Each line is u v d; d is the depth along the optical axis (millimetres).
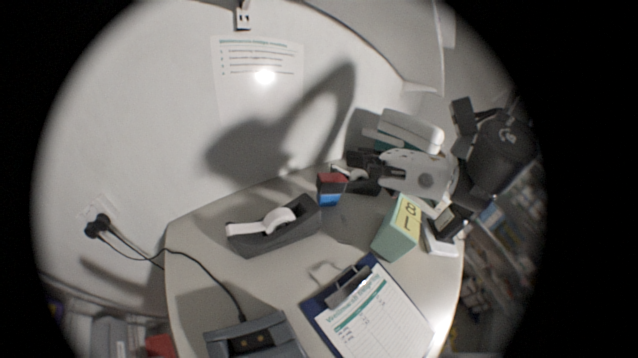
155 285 336
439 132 165
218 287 170
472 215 102
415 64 153
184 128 172
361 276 170
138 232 208
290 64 179
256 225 200
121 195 140
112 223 127
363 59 212
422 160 98
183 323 116
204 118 184
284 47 143
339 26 116
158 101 107
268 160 336
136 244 215
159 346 318
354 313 138
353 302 150
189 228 252
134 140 115
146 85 74
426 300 121
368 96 337
